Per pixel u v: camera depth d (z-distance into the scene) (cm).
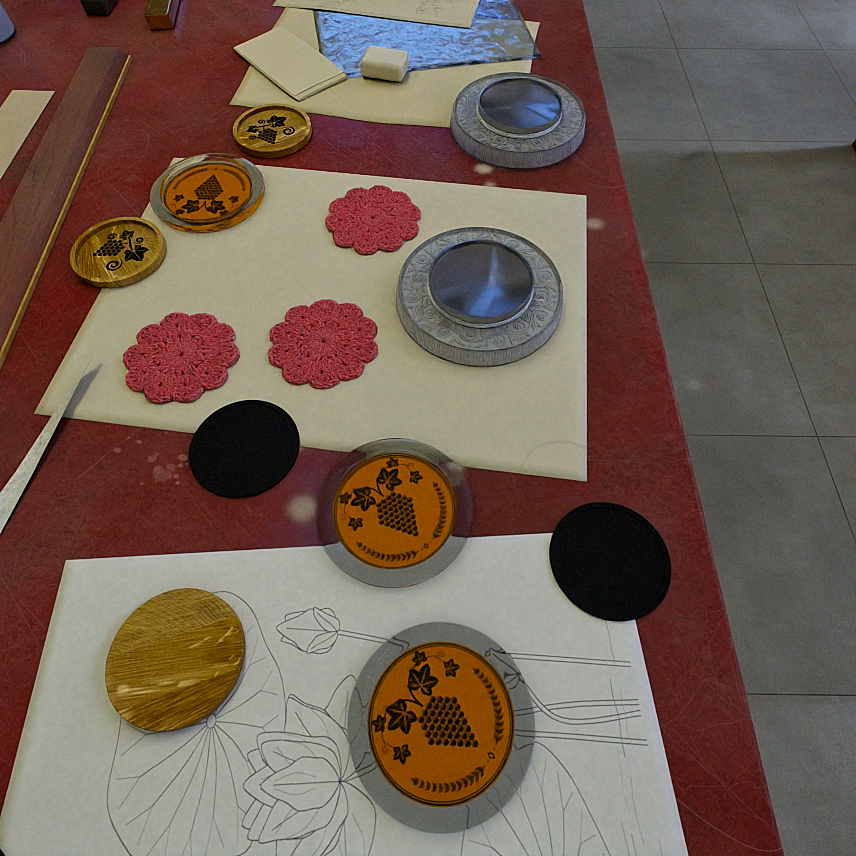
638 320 58.6
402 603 44.7
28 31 85.1
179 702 40.3
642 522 47.7
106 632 43.6
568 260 62.7
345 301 59.7
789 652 118.1
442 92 77.8
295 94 76.6
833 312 162.5
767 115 207.5
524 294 56.4
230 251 63.2
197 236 64.3
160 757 39.6
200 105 76.3
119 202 67.0
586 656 42.9
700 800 38.5
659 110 208.7
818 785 106.7
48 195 65.0
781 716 112.3
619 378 55.1
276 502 48.8
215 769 39.2
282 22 86.4
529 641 43.4
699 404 147.3
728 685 41.9
